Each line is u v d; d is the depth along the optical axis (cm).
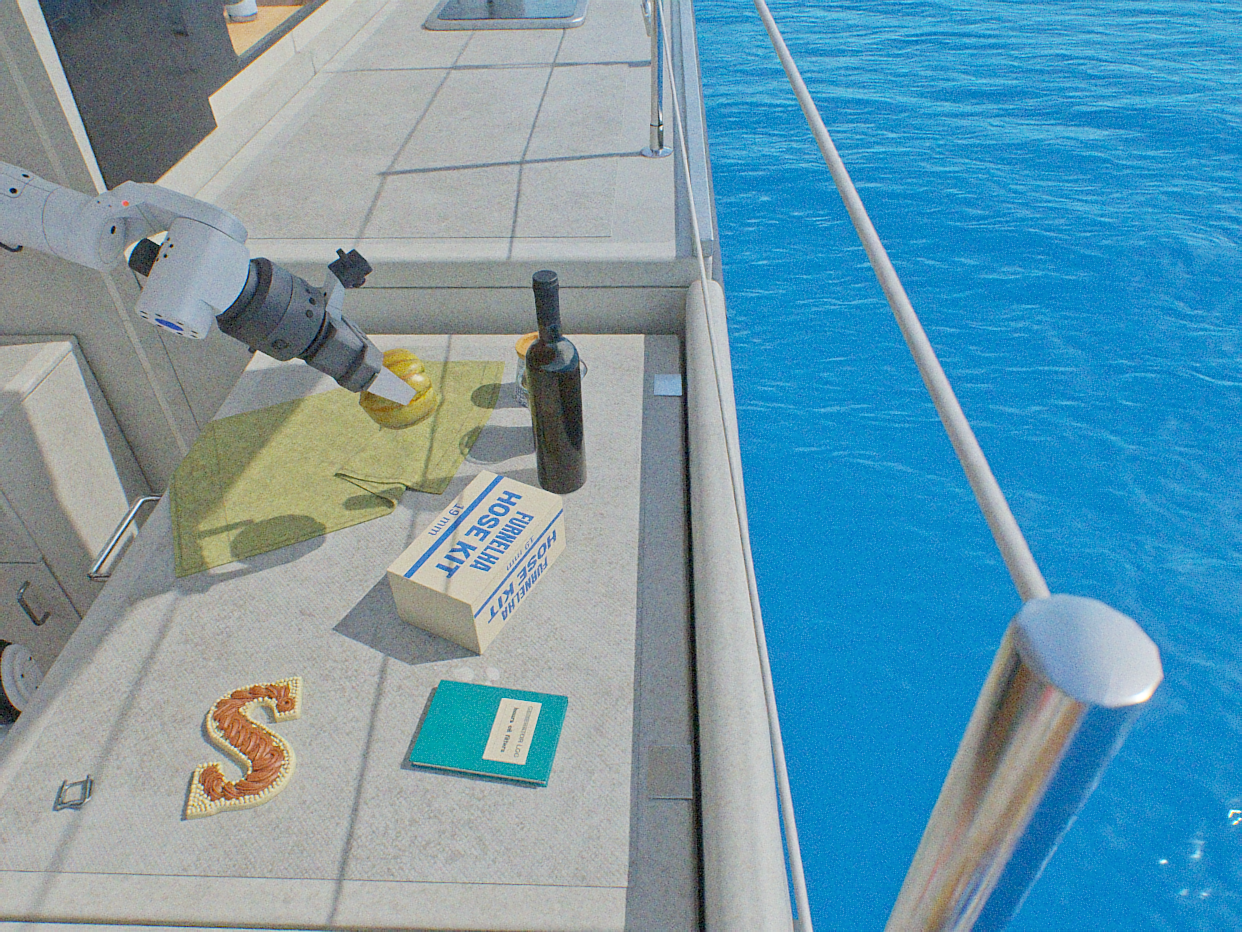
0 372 155.7
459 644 103.8
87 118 143.7
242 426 138.0
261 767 90.8
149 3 160.9
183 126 172.6
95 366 170.9
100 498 173.6
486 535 105.4
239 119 196.8
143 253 85.0
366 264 93.3
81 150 143.2
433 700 96.8
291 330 89.4
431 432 135.4
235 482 127.7
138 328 164.9
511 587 104.9
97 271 157.3
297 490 125.9
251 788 89.1
